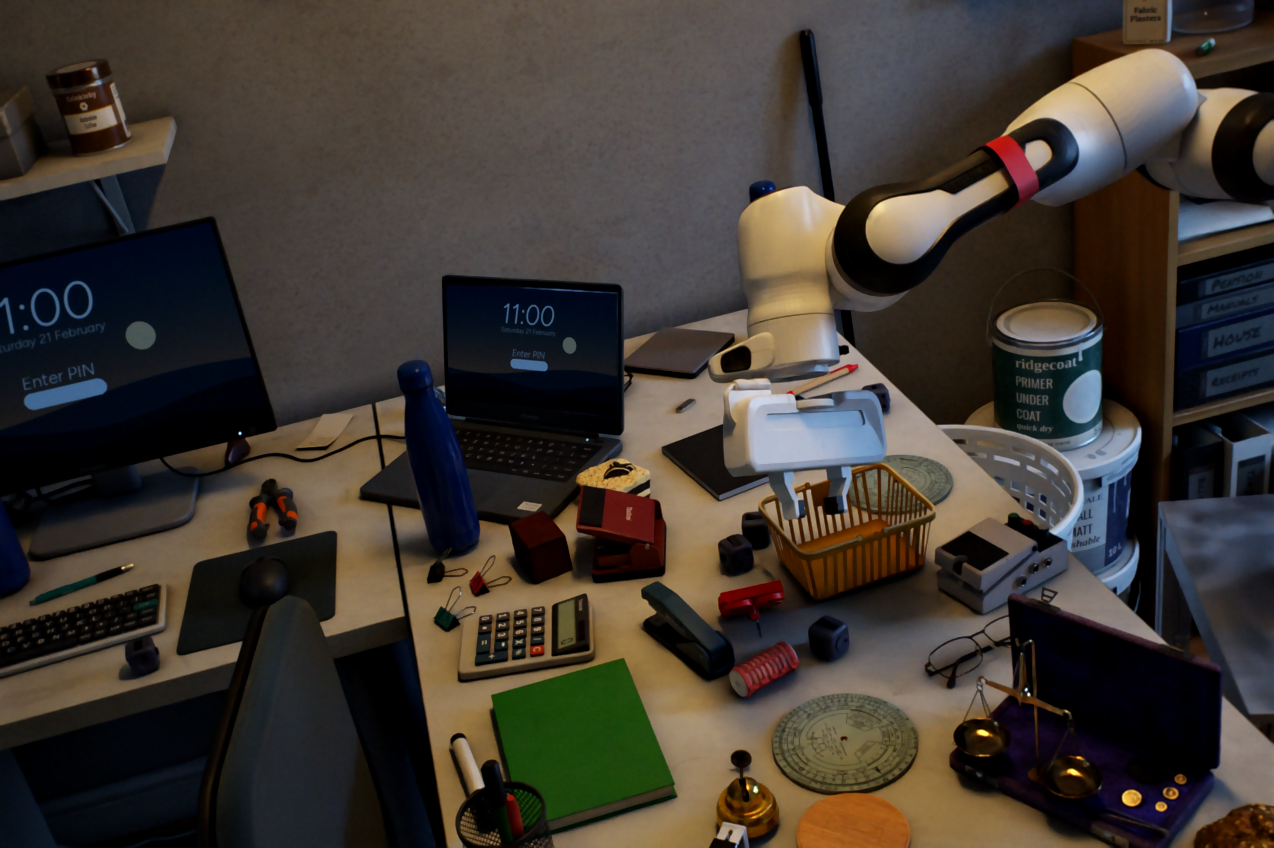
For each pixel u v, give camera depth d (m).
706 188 2.203
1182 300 2.159
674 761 1.317
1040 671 1.271
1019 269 2.395
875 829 1.178
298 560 1.785
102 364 1.870
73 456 1.911
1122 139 1.294
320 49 1.981
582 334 1.905
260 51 1.964
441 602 1.640
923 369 2.438
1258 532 1.761
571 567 1.651
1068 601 1.430
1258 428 2.277
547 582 1.639
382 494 1.884
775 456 1.266
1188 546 1.760
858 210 1.222
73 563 1.894
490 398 2.014
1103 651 1.200
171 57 1.941
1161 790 1.162
